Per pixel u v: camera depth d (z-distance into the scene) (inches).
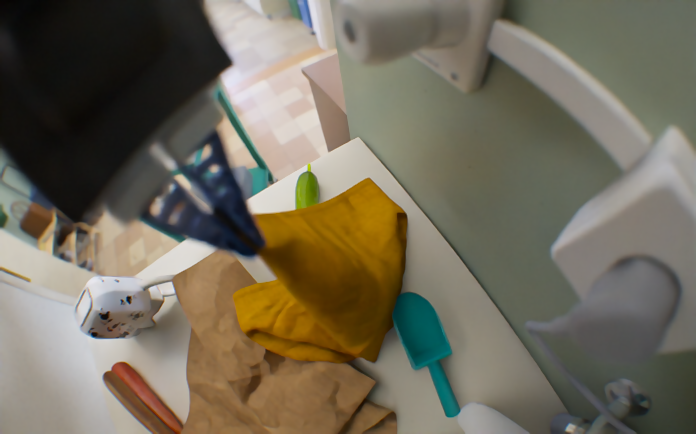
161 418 7.60
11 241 17.99
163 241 52.71
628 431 2.55
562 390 7.51
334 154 15.12
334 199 12.36
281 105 69.15
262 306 10.01
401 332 9.84
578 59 2.98
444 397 8.29
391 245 11.00
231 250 4.34
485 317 10.35
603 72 2.66
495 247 8.75
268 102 70.47
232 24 106.94
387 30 3.65
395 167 13.53
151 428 6.52
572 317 3.00
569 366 6.67
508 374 8.90
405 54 4.44
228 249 4.28
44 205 37.53
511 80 4.68
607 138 2.88
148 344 10.46
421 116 8.82
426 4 3.70
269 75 76.92
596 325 2.45
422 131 9.32
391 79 9.08
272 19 101.00
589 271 3.33
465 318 10.46
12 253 17.55
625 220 2.35
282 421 7.69
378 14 3.48
